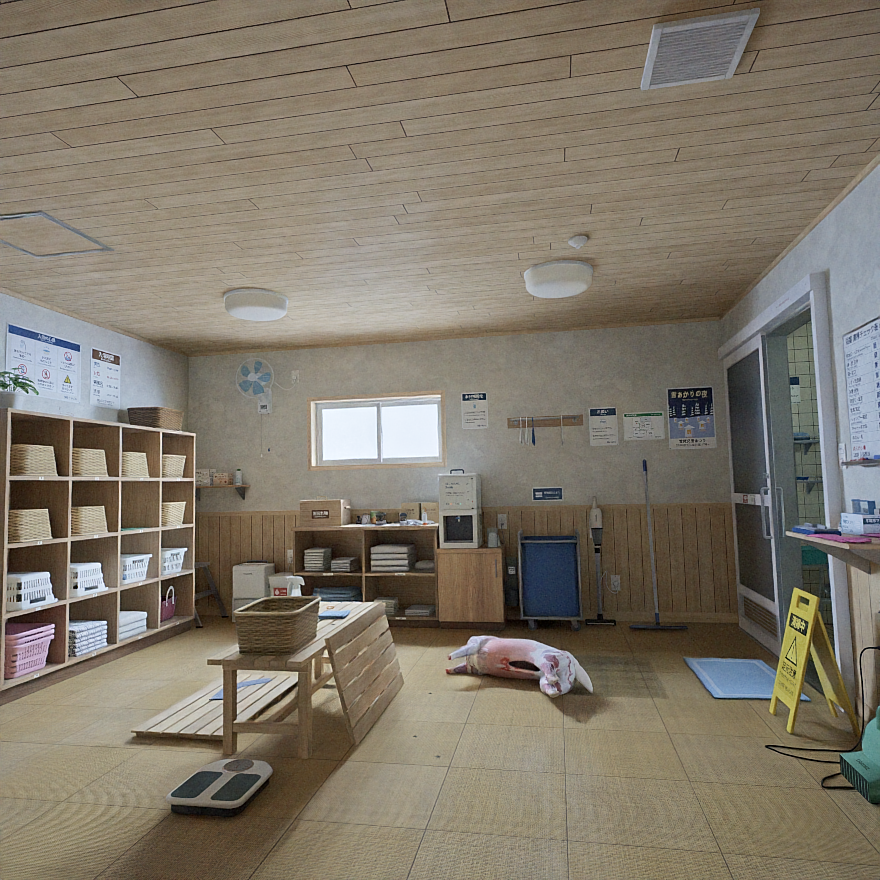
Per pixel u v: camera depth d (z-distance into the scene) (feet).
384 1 5.423
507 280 12.906
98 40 5.810
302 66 6.229
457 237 10.603
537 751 8.427
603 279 12.997
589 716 9.637
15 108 6.797
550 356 16.977
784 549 12.573
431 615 16.024
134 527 15.270
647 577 16.124
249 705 10.186
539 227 10.276
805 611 9.280
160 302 13.814
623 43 6.019
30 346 13.250
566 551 15.209
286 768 8.107
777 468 12.700
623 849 6.144
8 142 7.445
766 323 12.176
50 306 13.783
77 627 12.779
